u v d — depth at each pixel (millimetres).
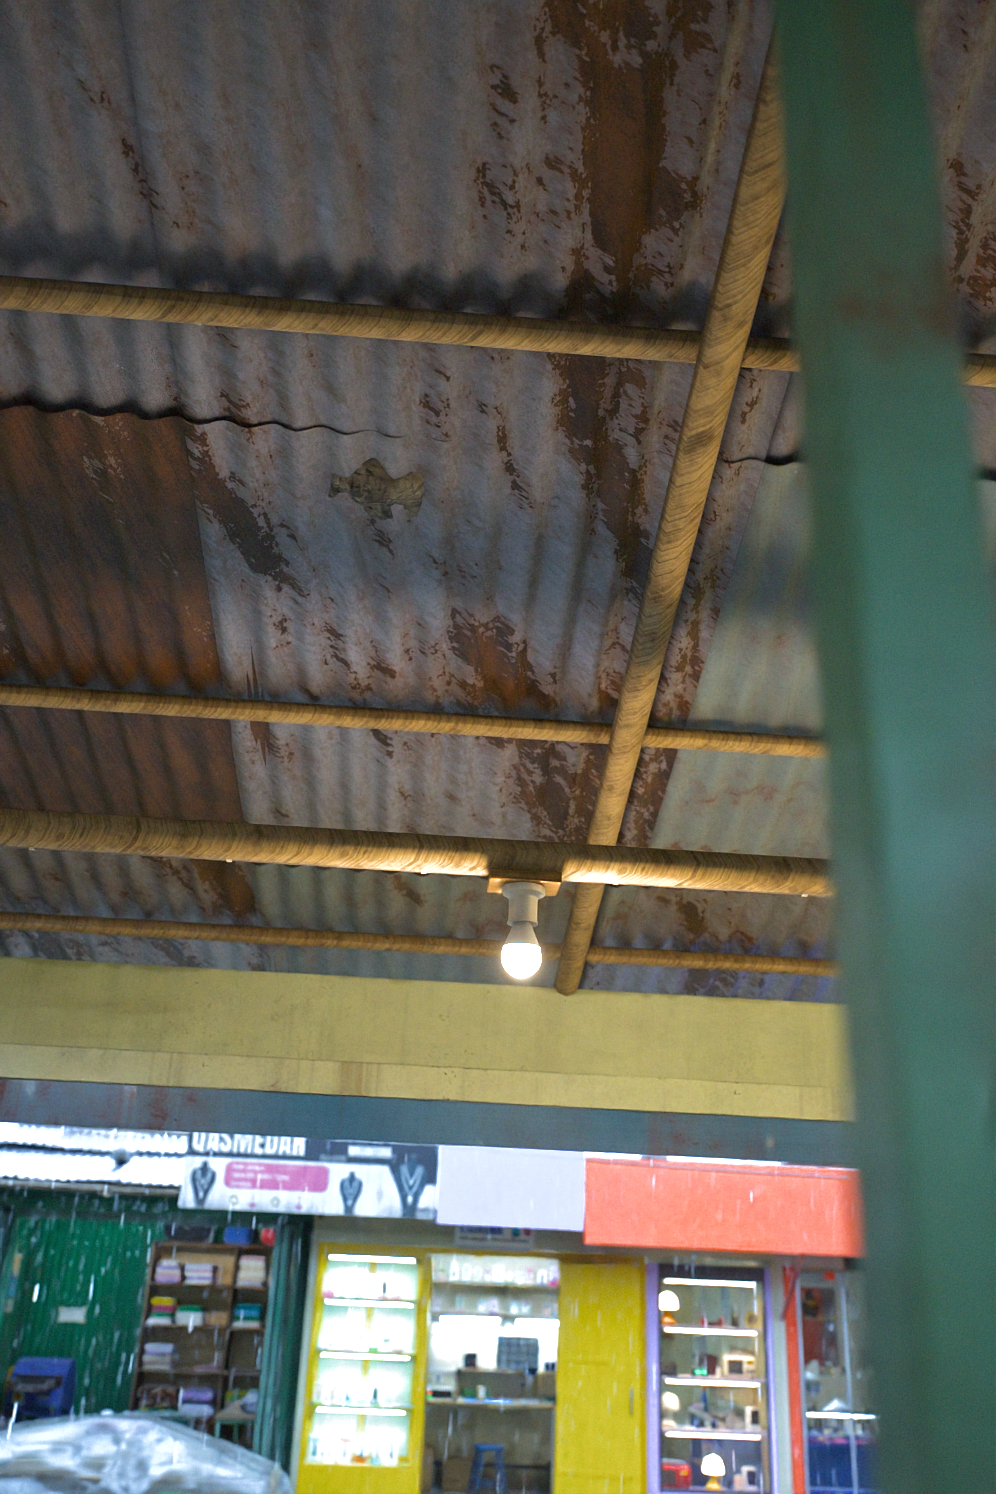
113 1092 2924
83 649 2310
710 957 3077
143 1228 12138
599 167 1586
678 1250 9751
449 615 2231
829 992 3296
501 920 3034
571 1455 9060
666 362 1806
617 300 1721
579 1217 9114
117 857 2872
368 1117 2940
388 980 3070
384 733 2483
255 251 1690
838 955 329
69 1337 11727
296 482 1983
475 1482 11647
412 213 1635
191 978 3040
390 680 2352
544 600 2199
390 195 1609
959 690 324
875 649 327
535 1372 11652
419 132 1555
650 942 3100
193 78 1511
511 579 2152
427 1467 11348
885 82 412
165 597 2209
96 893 3000
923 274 380
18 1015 2978
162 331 1804
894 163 398
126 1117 2904
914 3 429
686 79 1497
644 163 1571
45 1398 10899
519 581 2146
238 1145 9173
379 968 3233
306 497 2009
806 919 3018
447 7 1436
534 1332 12181
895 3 428
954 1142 278
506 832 2769
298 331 1723
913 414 358
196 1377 11651
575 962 2950
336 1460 9205
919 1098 281
